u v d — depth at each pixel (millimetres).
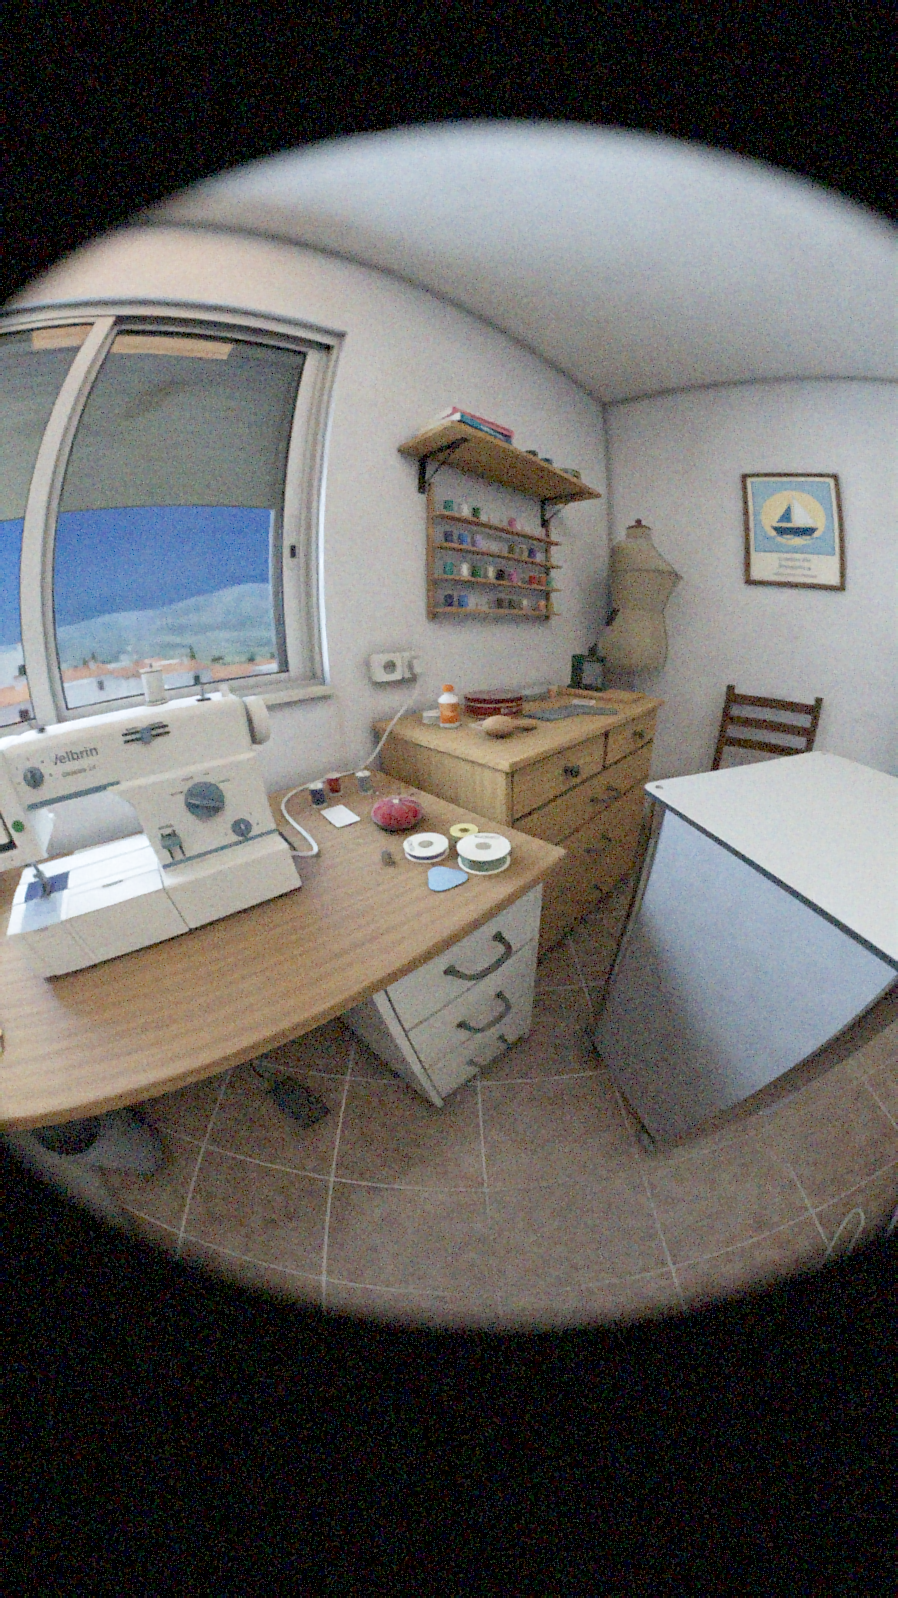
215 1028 212
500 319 765
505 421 1000
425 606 984
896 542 872
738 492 1206
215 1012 230
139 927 275
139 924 276
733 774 524
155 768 320
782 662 1315
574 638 1566
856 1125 260
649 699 1223
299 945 346
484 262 454
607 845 1050
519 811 741
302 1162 320
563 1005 878
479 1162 394
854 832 332
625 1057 540
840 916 216
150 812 311
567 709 1025
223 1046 195
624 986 567
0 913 209
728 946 348
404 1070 512
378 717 953
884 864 265
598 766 971
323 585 761
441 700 850
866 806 386
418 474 845
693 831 419
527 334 858
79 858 306
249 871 385
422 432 750
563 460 1267
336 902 428
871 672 1084
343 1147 391
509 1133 477
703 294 490
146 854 353
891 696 1047
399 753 895
